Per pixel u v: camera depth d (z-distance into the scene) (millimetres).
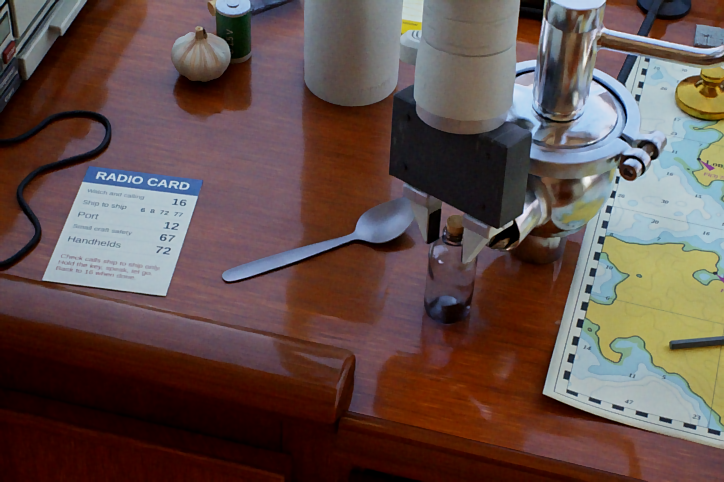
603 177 1265
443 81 1134
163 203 1382
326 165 1430
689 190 1426
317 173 1421
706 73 1492
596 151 1223
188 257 1335
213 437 1283
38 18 1497
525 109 1253
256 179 1412
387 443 1213
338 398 1197
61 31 1504
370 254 1348
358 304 1304
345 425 1216
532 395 1240
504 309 1307
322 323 1286
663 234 1382
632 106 1266
